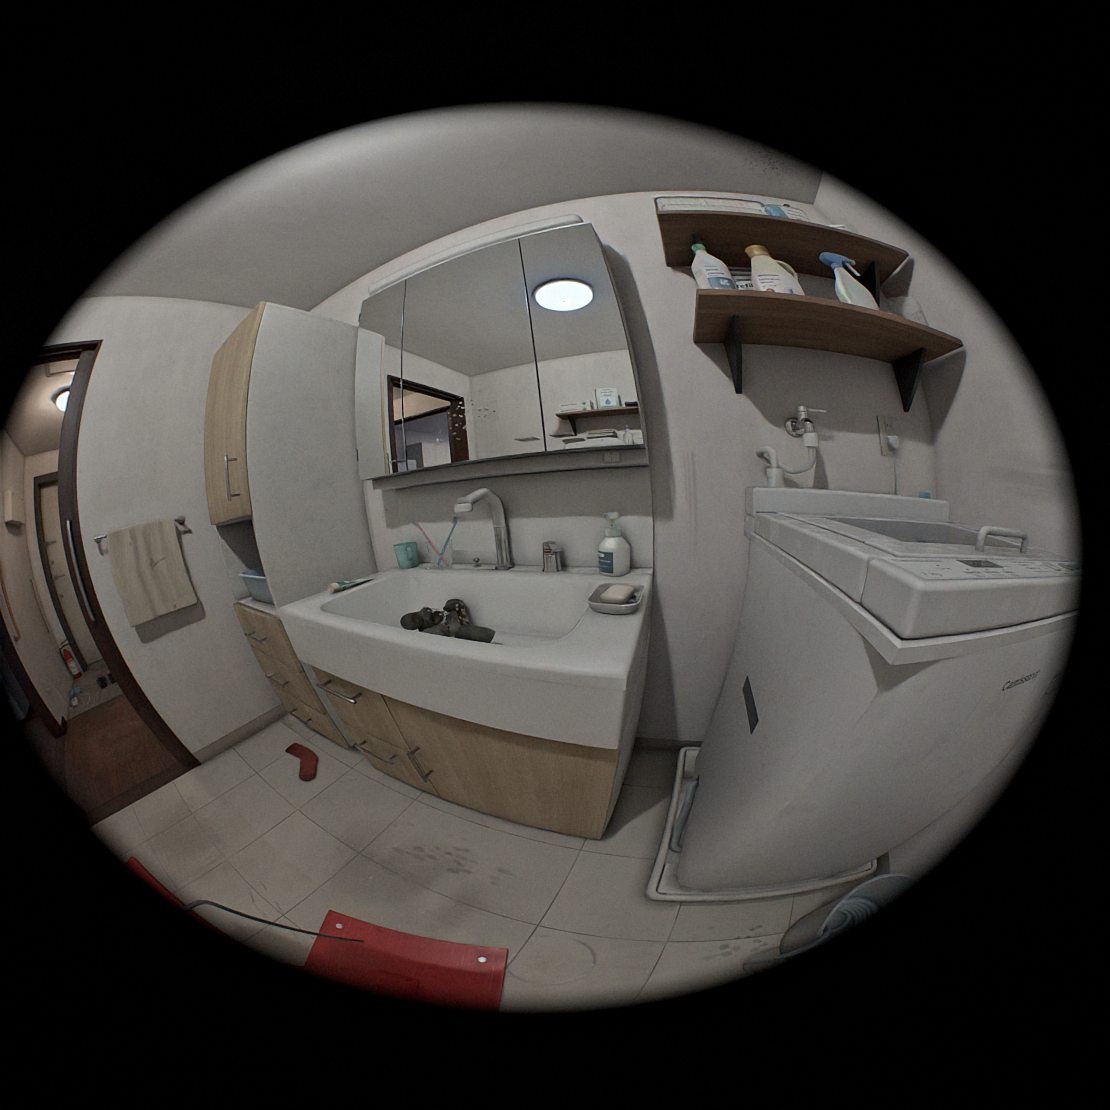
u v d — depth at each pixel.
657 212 0.270
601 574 0.743
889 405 0.405
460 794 0.654
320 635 0.565
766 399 0.556
